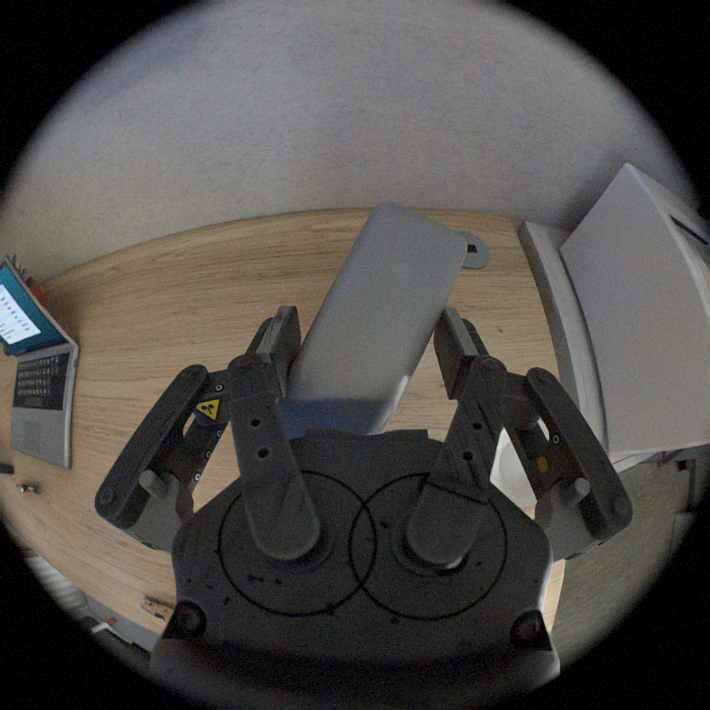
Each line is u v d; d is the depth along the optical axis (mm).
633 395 238
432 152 313
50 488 279
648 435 202
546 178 319
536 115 220
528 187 346
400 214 107
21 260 339
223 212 406
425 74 201
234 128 262
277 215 418
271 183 362
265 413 65
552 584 225
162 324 366
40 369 337
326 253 388
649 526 713
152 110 199
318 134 288
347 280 108
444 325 110
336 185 376
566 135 232
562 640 577
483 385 76
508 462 283
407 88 222
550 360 326
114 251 436
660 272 178
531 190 351
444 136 285
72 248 383
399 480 56
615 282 264
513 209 401
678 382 160
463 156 313
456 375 95
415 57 180
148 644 354
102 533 263
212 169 318
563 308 360
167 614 208
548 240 403
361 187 381
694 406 131
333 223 406
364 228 110
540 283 402
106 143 213
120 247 430
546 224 421
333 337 107
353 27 147
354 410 106
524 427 83
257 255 393
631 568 647
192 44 133
